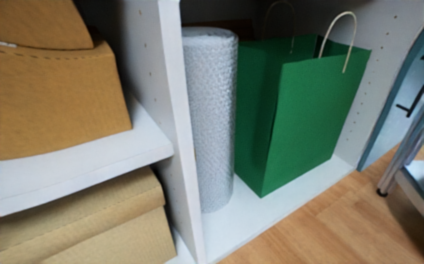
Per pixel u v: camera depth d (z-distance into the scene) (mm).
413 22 490
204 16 739
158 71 227
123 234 357
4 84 211
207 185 521
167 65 205
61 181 221
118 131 289
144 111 339
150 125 310
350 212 713
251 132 581
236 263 570
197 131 423
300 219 683
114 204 311
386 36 532
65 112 240
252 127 571
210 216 571
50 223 280
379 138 679
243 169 649
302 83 452
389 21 518
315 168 735
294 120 508
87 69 231
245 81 520
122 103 272
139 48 258
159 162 401
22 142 237
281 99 438
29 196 211
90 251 332
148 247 412
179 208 401
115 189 332
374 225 676
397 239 638
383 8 520
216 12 755
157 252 437
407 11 493
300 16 706
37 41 221
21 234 271
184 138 262
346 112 656
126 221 340
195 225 371
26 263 281
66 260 315
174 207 441
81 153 257
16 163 239
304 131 571
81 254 325
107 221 318
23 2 211
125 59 345
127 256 390
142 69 277
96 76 239
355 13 569
